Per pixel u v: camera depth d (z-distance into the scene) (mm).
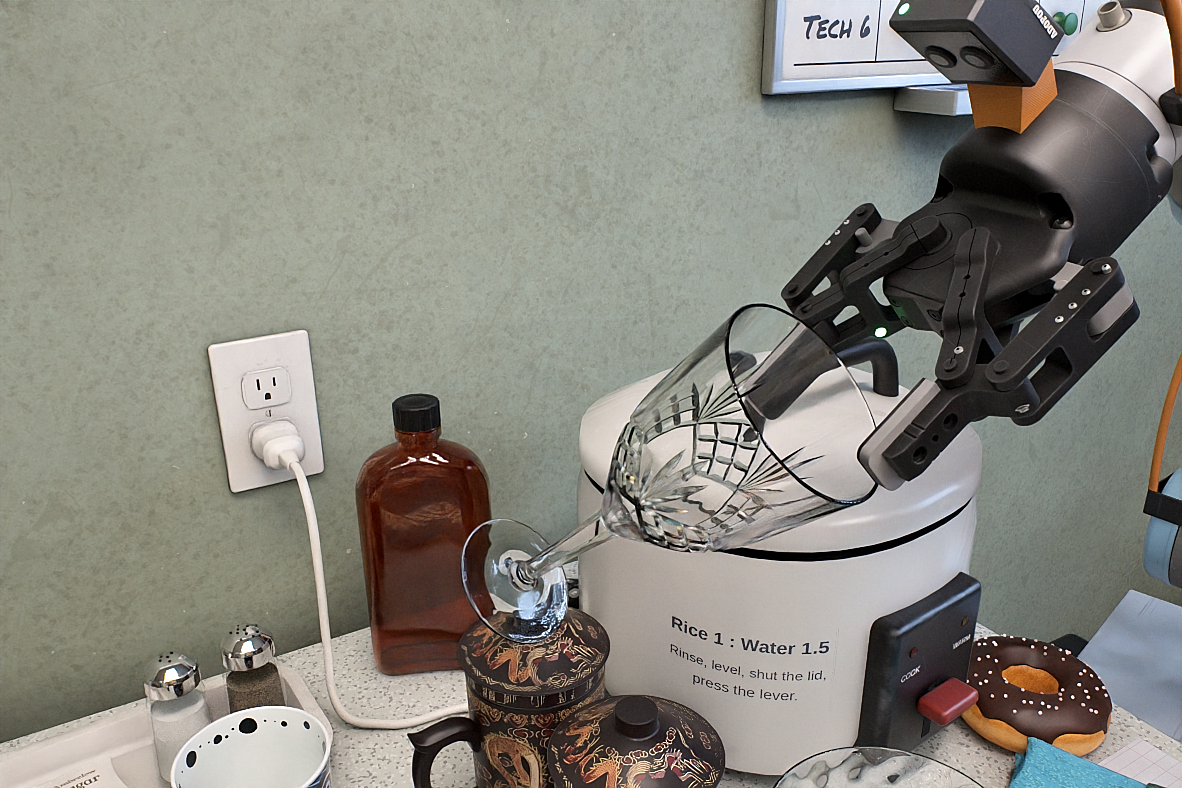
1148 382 1357
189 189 634
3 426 619
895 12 354
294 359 701
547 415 838
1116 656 806
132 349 646
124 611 698
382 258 717
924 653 573
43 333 615
